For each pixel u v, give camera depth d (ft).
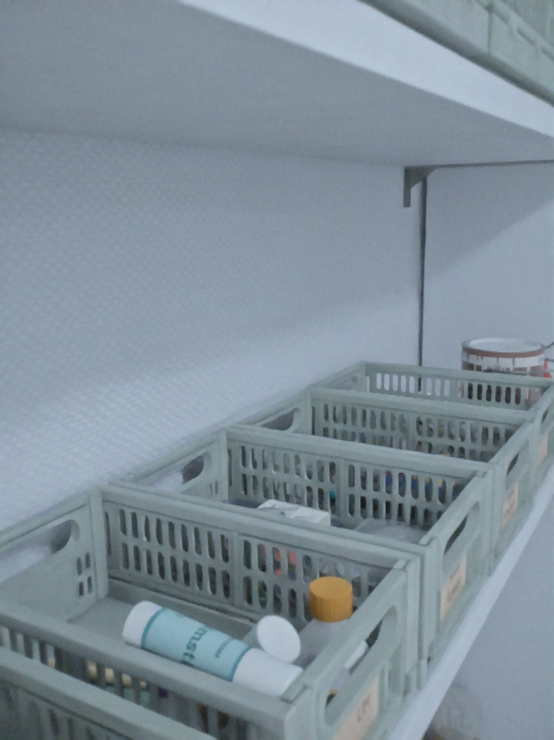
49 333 1.851
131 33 0.779
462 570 1.860
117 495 1.858
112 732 1.067
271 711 1.044
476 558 1.951
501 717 4.477
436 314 4.162
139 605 1.243
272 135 1.967
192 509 1.743
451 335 4.144
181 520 1.774
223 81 1.092
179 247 2.271
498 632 4.372
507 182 3.825
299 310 2.988
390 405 2.668
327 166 3.079
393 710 1.446
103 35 0.785
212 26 0.755
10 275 1.730
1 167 1.679
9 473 1.784
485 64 1.568
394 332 3.943
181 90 1.170
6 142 1.684
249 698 1.069
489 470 1.954
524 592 4.239
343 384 3.435
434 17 1.178
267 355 2.801
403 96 1.284
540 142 2.390
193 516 1.743
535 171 3.746
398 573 1.421
